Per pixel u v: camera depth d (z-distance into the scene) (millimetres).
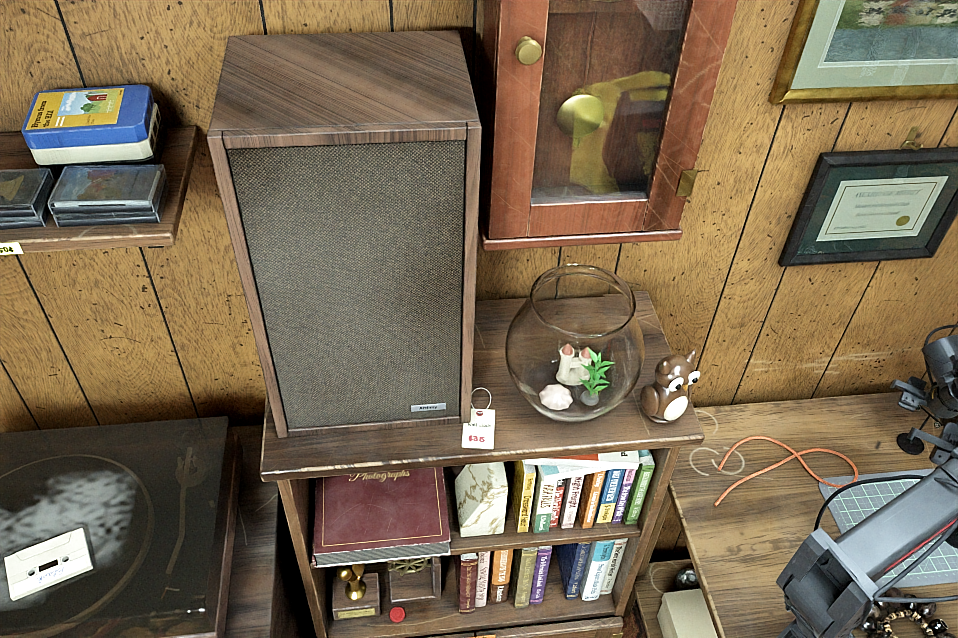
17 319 1256
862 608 855
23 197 880
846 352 1578
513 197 1051
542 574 1511
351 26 995
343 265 917
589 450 1134
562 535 1378
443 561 1654
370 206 864
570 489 1304
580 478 1285
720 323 1471
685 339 1490
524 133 985
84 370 1352
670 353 1260
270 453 1099
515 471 1356
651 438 1140
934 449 1101
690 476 1473
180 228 1175
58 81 997
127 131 930
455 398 1109
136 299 1258
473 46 1035
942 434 1096
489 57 974
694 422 1164
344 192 847
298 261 905
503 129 977
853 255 1371
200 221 1170
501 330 1283
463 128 808
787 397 1659
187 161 997
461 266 941
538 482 1298
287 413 1087
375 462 1095
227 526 1230
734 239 1328
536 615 1579
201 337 1333
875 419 1584
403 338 1013
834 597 897
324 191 843
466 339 1025
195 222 1170
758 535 1391
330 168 825
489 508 1314
